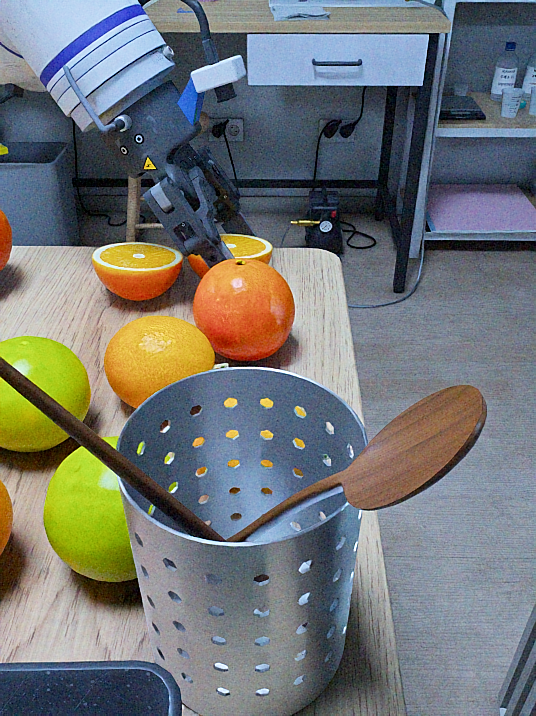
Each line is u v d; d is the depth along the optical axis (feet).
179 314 1.909
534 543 4.159
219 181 1.967
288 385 1.002
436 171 7.803
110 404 1.592
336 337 1.815
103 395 1.619
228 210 2.061
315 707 1.020
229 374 1.004
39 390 0.705
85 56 1.625
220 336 1.606
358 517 0.857
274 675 0.918
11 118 7.531
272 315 1.592
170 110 1.745
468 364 5.643
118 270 1.813
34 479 1.399
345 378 1.671
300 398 1.005
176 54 7.100
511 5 6.766
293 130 7.552
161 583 0.840
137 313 1.914
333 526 0.785
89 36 1.610
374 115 7.437
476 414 0.656
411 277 6.829
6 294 2.000
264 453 1.100
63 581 1.200
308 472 1.081
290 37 5.150
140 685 0.589
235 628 0.839
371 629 1.124
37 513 1.325
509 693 3.243
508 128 6.344
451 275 6.861
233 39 7.002
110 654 1.089
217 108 7.424
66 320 1.885
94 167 7.851
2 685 0.588
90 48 1.618
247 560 0.757
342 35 5.135
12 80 2.050
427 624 3.718
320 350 1.767
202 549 0.752
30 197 6.697
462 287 6.667
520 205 7.365
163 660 0.989
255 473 1.129
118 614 1.147
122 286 1.845
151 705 0.591
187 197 1.807
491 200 7.476
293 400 1.015
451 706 3.356
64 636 1.114
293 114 7.447
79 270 2.117
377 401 5.258
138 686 0.590
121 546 1.064
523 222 7.017
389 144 7.362
